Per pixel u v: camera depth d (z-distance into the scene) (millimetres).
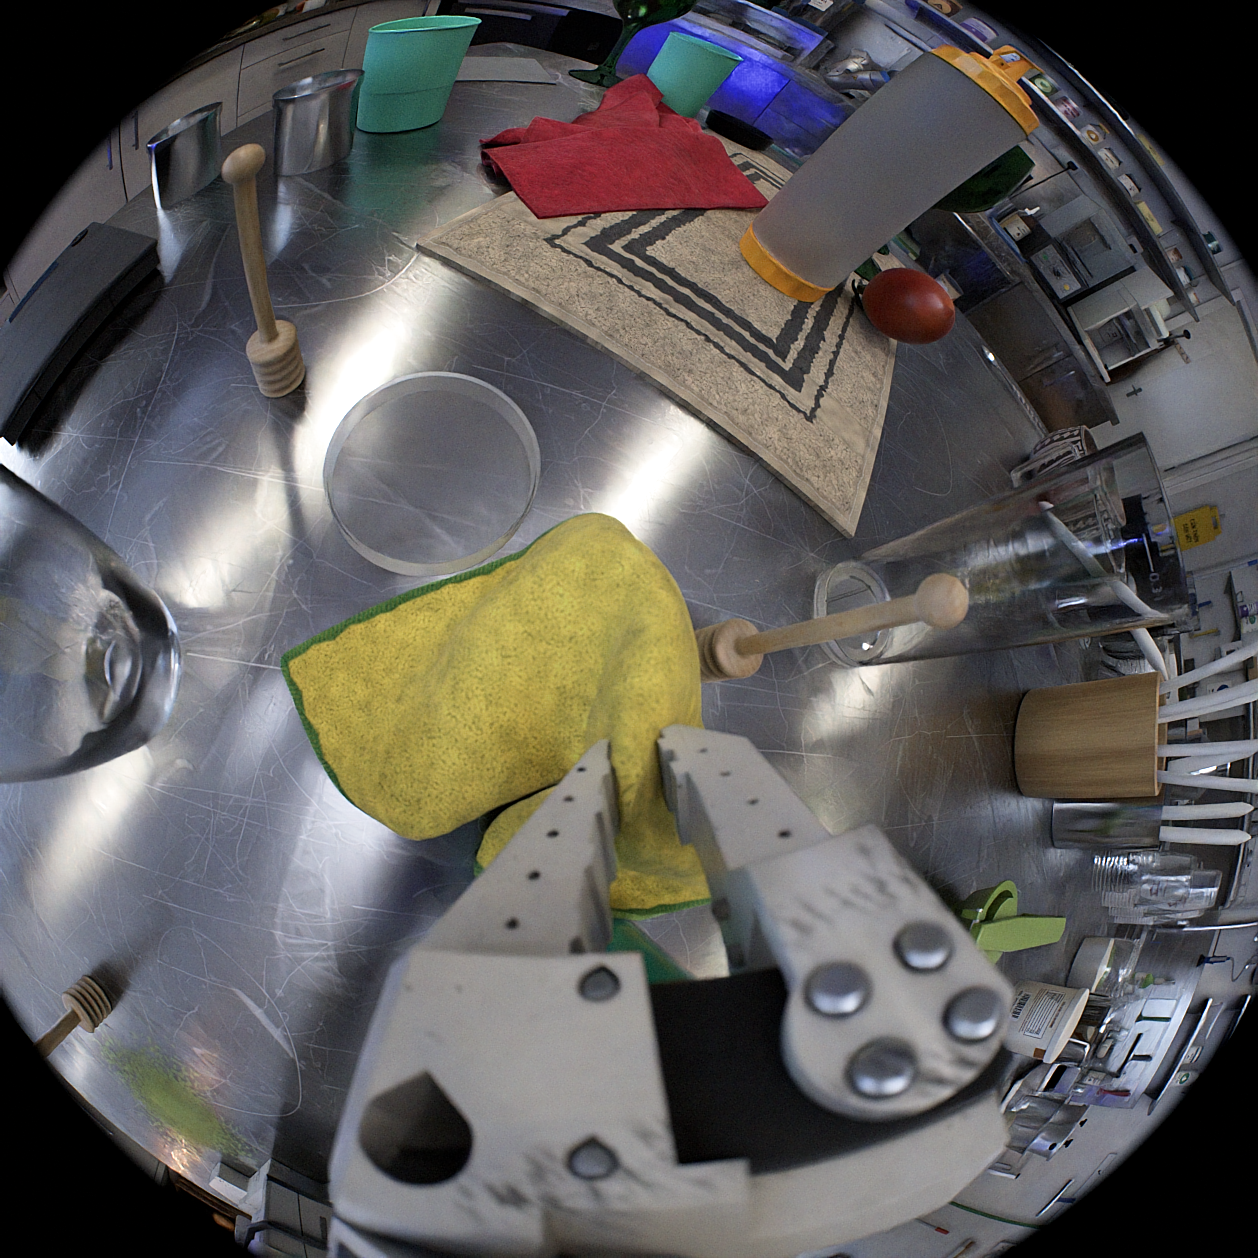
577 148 193
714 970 172
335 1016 116
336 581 145
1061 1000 212
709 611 194
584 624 132
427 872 142
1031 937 208
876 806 215
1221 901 582
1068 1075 630
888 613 106
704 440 207
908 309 227
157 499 119
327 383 150
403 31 80
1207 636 1285
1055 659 329
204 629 124
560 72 247
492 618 132
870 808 213
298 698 133
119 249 79
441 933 56
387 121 159
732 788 82
